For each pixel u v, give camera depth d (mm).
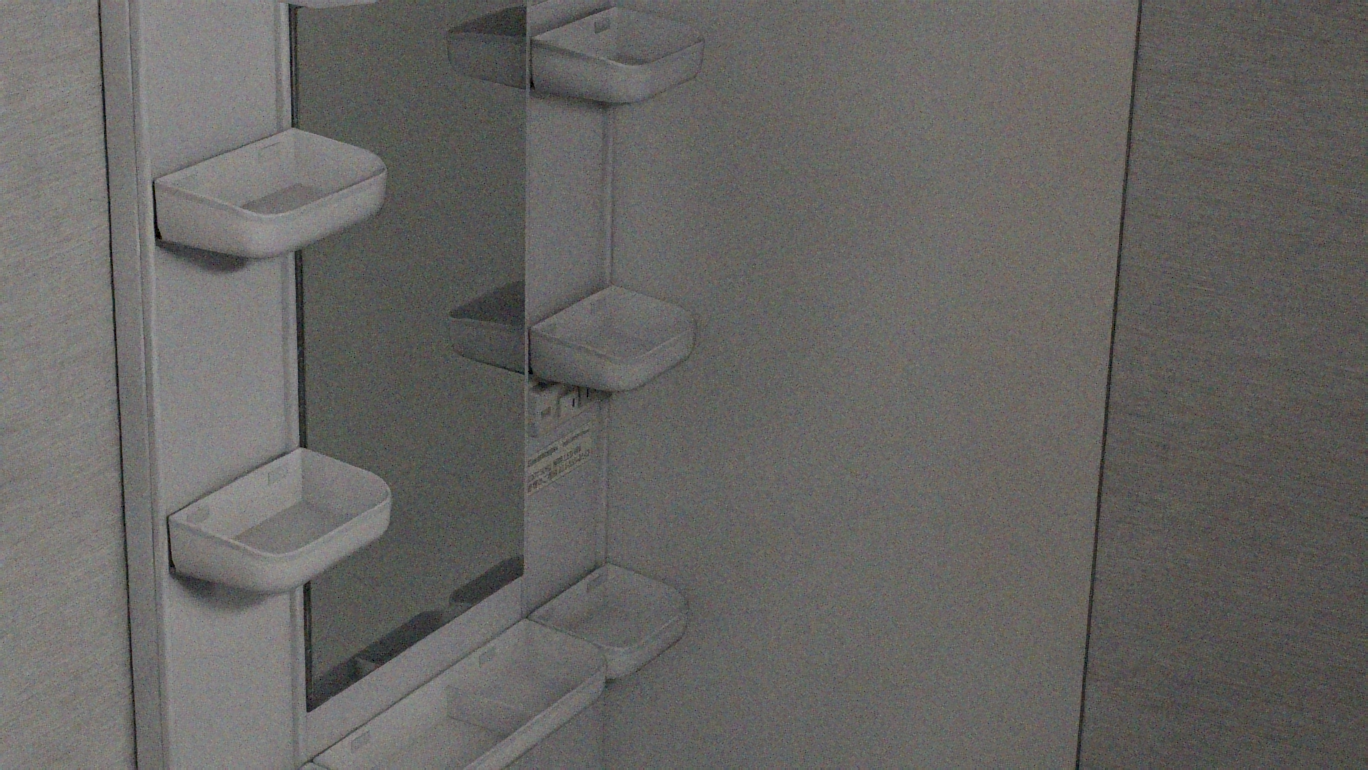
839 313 2420
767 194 2421
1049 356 2332
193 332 2045
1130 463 2327
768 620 2553
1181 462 2303
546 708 2378
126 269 1988
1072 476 2354
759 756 2604
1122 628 2377
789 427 2480
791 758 2586
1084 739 2427
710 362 2502
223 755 2181
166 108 1969
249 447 2130
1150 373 2294
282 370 2146
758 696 2584
